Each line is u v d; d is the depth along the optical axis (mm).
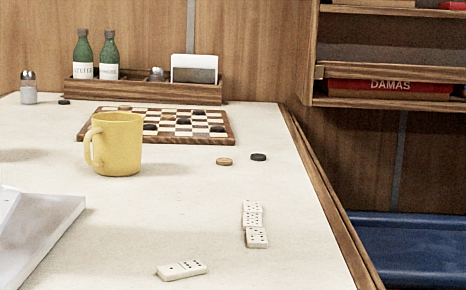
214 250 701
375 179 1768
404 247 1517
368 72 1464
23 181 913
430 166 1760
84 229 744
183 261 650
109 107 1435
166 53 1682
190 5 1651
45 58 1682
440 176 1767
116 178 949
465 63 1686
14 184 898
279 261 680
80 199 795
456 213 1793
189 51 1679
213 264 665
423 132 1737
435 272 1392
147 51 1680
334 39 1668
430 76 1467
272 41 1676
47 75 1693
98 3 1651
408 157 1753
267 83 1702
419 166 1760
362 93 1512
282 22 1665
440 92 1513
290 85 1704
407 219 1725
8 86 1699
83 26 1664
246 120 1435
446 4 1529
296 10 1658
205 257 682
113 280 618
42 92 1677
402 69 1463
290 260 684
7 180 914
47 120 1333
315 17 1425
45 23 1661
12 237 666
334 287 625
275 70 1694
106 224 763
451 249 1518
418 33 1666
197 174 991
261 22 1664
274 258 688
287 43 1678
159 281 620
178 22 1663
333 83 1501
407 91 1510
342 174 1763
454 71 1465
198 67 1603
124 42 1675
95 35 1670
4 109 1427
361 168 1760
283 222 799
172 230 754
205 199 873
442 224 1725
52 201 783
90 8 1653
